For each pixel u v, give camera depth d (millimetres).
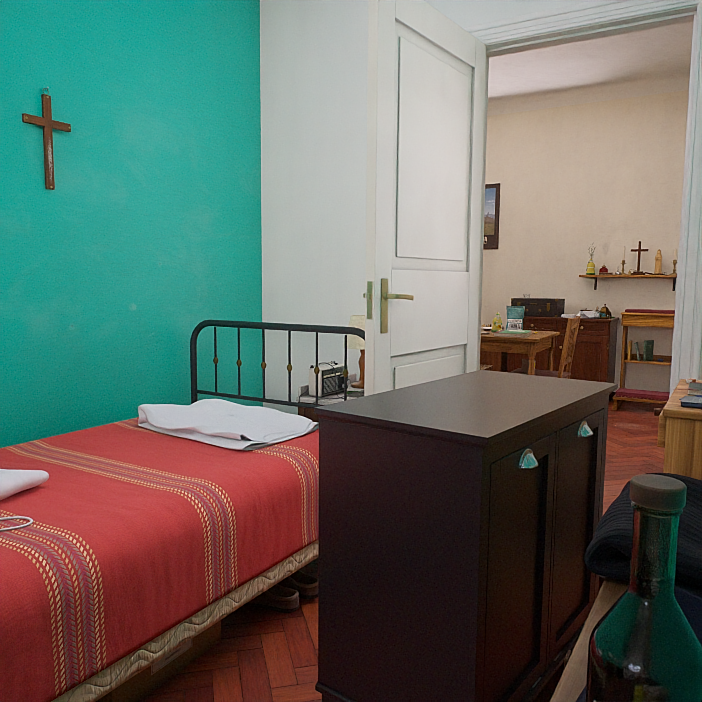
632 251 5885
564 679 694
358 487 1521
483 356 6365
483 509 1333
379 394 1754
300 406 2701
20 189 2290
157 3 2759
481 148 2757
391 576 1481
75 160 2470
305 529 2107
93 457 2085
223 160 3170
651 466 3935
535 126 6296
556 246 6298
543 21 2597
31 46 2291
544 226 6340
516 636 1566
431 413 1508
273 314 3466
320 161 3223
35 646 1292
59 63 2388
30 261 2340
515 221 6484
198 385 3121
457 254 2659
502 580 1473
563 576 1810
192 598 1670
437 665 1421
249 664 1879
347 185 3154
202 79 3014
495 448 1357
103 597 1428
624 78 5704
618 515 998
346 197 3164
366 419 1467
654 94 5736
